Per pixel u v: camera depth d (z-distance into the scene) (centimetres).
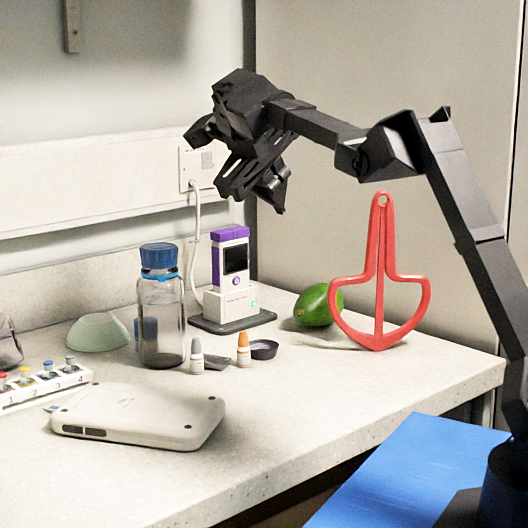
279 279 162.4
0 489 91.8
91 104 139.6
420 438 101.3
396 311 142.5
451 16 124.1
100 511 87.5
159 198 147.9
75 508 88.1
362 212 143.9
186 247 157.3
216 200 156.7
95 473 94.9
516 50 117.6
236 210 165.7
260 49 154.4
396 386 116.6
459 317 133.2
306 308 134.8
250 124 102.4
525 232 122.1
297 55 148.0
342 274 150.0
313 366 123.6
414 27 129.2
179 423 100.6
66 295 142.4
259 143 116.0
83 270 143.6
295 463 98.6
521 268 123.7
